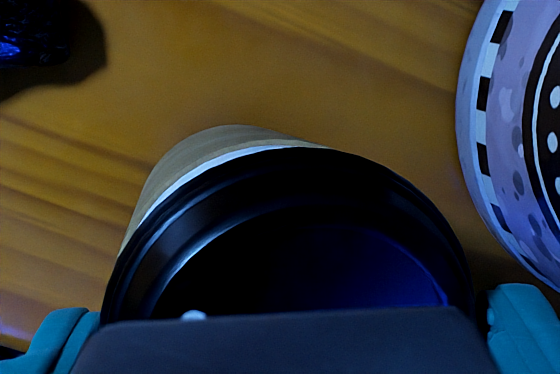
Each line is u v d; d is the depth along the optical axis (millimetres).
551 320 145
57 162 237
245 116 243
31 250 241
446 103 252
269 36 239
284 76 242
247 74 240
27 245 241
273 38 239
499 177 230
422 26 246
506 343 138
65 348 145
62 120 235
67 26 230
